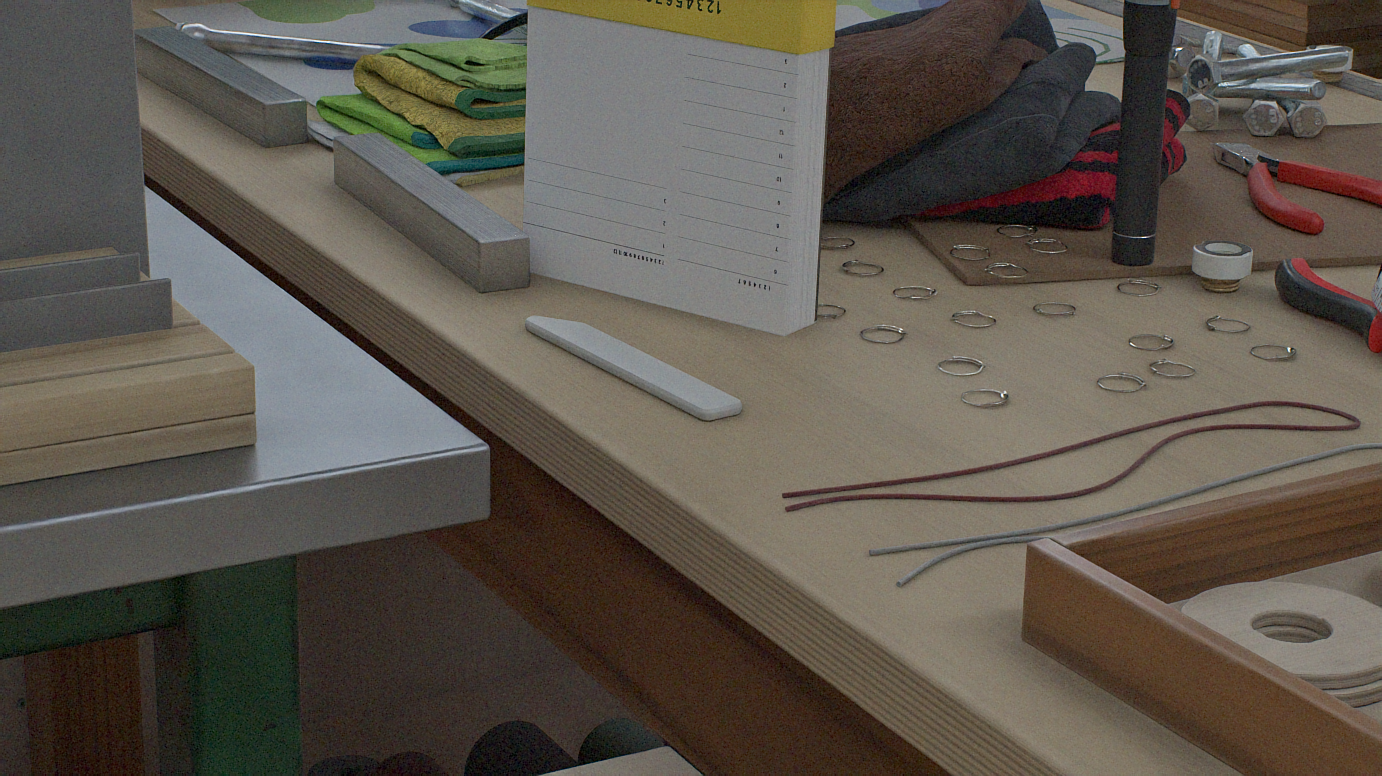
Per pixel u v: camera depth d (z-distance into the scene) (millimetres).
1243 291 1296
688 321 1241
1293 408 1149
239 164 1474
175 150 1507
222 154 1492
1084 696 893
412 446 1007
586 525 1205
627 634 1185
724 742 1120
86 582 951
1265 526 963
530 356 1194
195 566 969
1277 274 1283
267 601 1075
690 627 1132
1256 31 3677
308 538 986
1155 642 870
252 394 998
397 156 1398
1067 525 1024
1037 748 859
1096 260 1322
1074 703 888
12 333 1004
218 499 965
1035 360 1200
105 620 1059
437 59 1528
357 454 998
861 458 1087
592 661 1220
